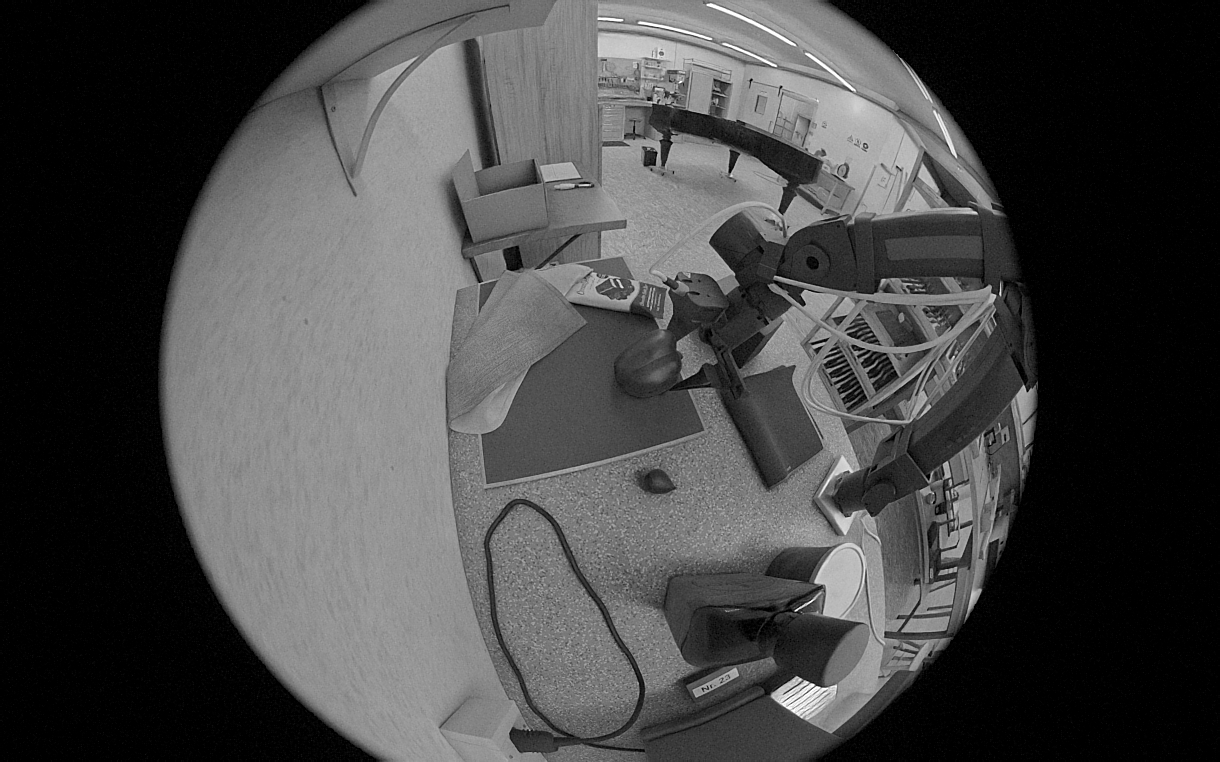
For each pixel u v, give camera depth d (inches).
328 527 3.76
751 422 12.79
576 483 12.24
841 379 47.75
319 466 4.22
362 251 7.17
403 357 10.22
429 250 14.11
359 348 7.07
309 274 4.37
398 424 8.88
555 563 10.32
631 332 16.45
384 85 4.63
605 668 7.50
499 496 11.81
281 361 3.40
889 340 31.03
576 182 26.57
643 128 177.76
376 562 4.96
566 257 52.31
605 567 10.26
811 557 7.43
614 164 125.55
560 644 8.20
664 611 8.47
